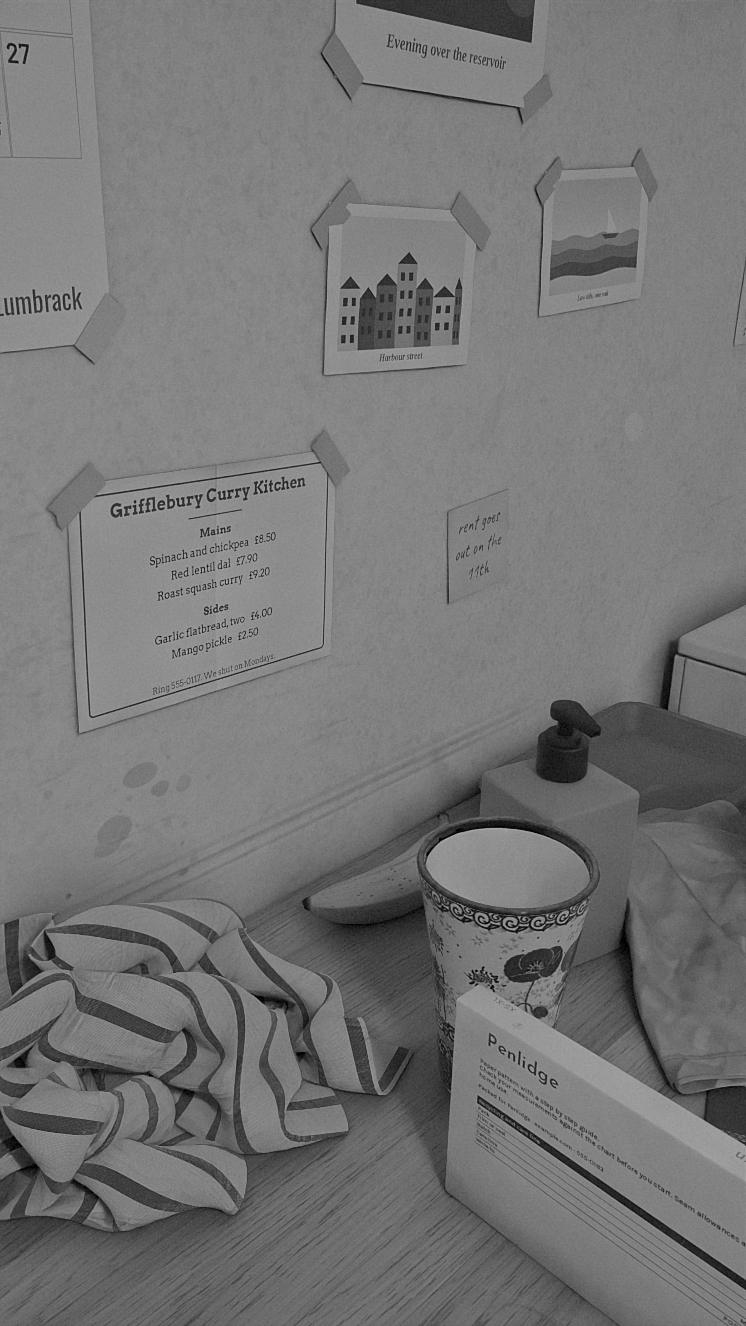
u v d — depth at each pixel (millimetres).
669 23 932
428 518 881
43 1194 576
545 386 944
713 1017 747
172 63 618
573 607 1071
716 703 1190
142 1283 564
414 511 866
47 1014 641
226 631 757
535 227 879
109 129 602
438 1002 664
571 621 1075
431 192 787
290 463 759
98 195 606
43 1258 576
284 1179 625
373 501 830
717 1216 488
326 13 683
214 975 668
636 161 948
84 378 631
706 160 1028
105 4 582
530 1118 557
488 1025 562
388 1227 598
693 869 875
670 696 1226
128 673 707
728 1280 493
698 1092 694
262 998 742
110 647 692
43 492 632
